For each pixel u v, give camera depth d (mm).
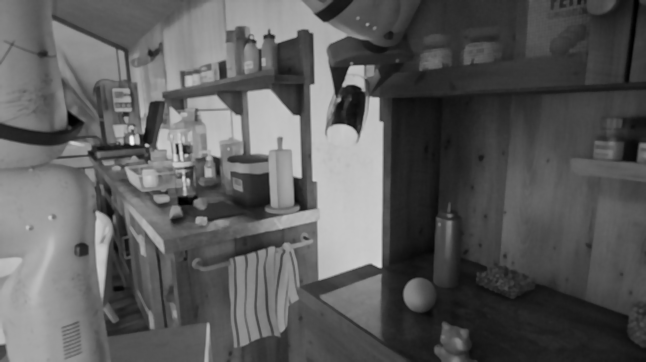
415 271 922
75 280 401
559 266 804
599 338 645
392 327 689
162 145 4012
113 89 4123
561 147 771
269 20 1820
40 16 299
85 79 4721
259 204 1584
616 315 713
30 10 290
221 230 1299
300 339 1588
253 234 1374
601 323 689
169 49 3313
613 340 638
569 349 615
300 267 1533
